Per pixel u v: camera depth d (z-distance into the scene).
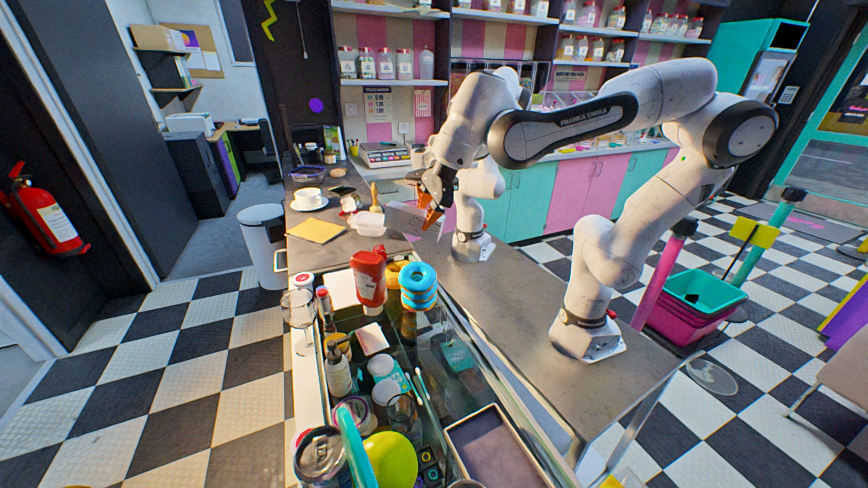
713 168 0.582
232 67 4.216
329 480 0.392
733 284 2.136
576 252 0.825
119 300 2.166
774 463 1.363
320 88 2.110
